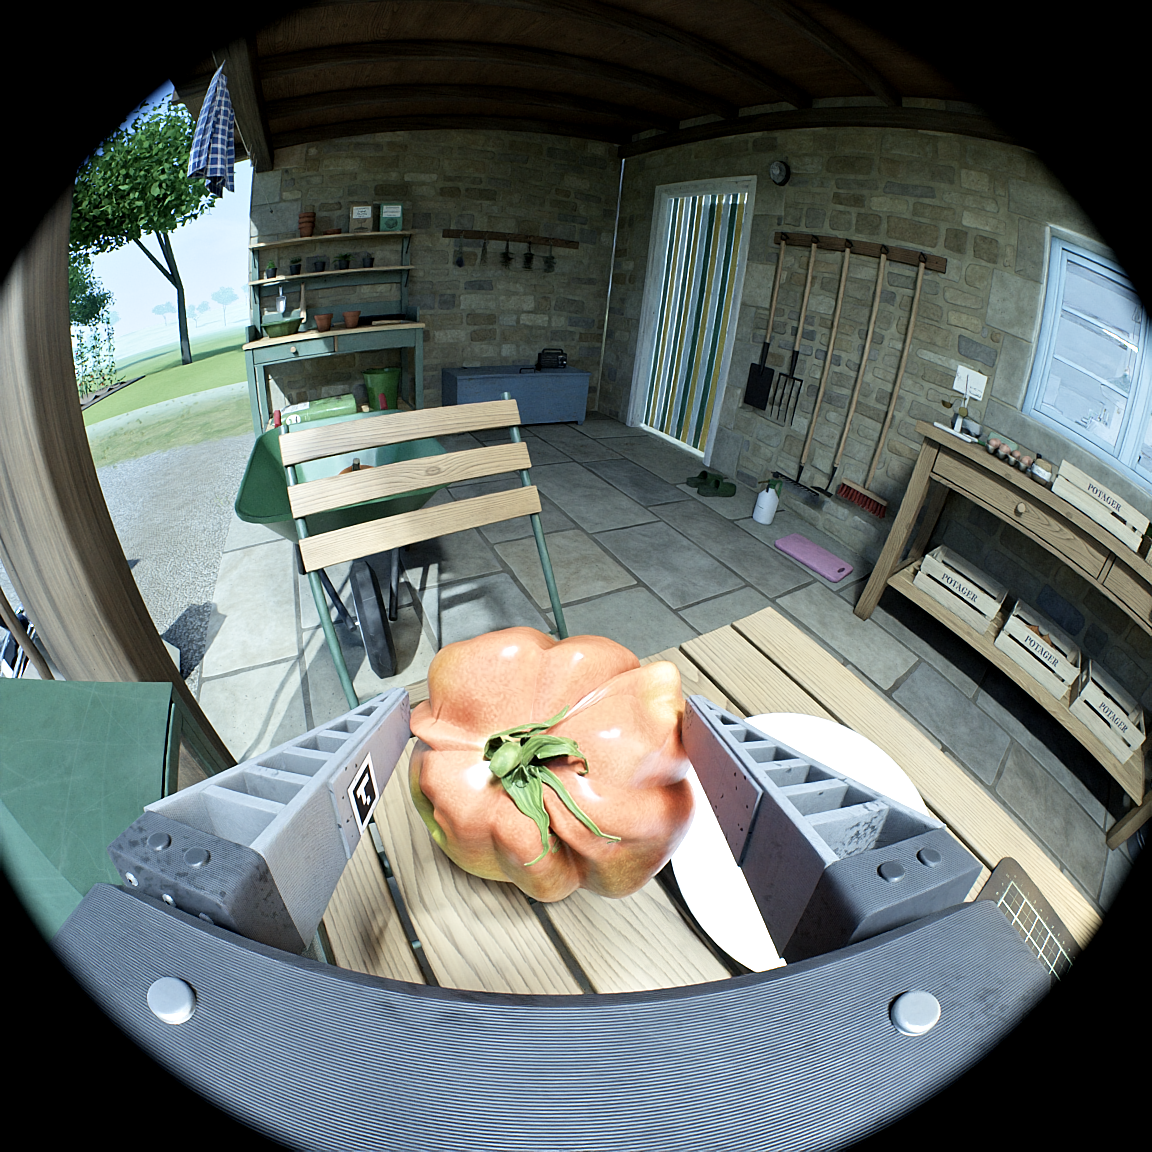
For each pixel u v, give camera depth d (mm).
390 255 2571
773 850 68
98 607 348
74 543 305
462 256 2725
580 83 1641
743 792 83
